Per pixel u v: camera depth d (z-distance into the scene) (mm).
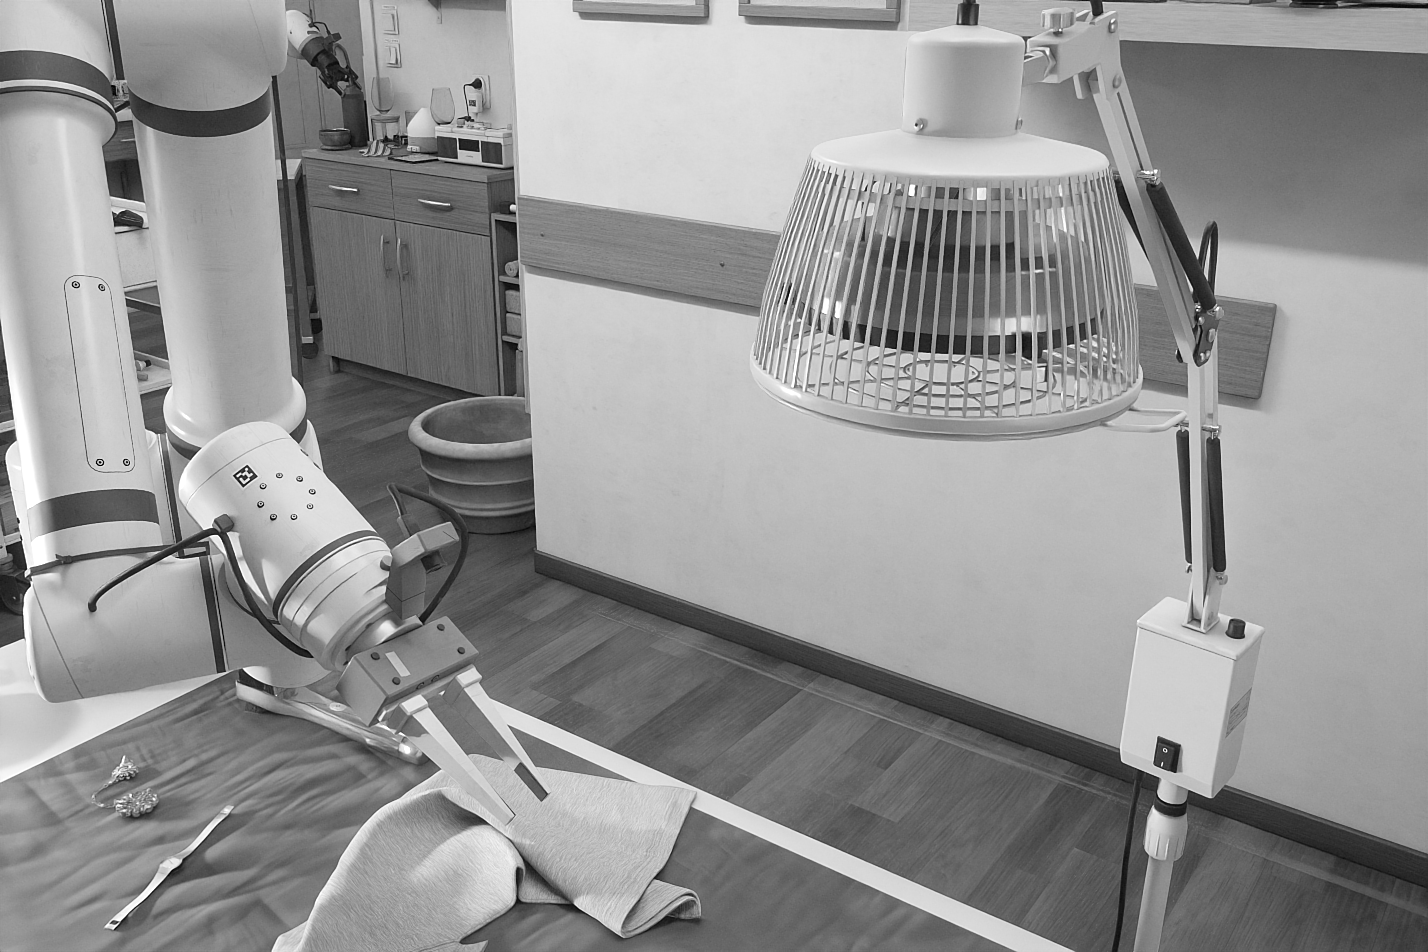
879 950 1147
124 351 1103
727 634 3002
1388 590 2127
